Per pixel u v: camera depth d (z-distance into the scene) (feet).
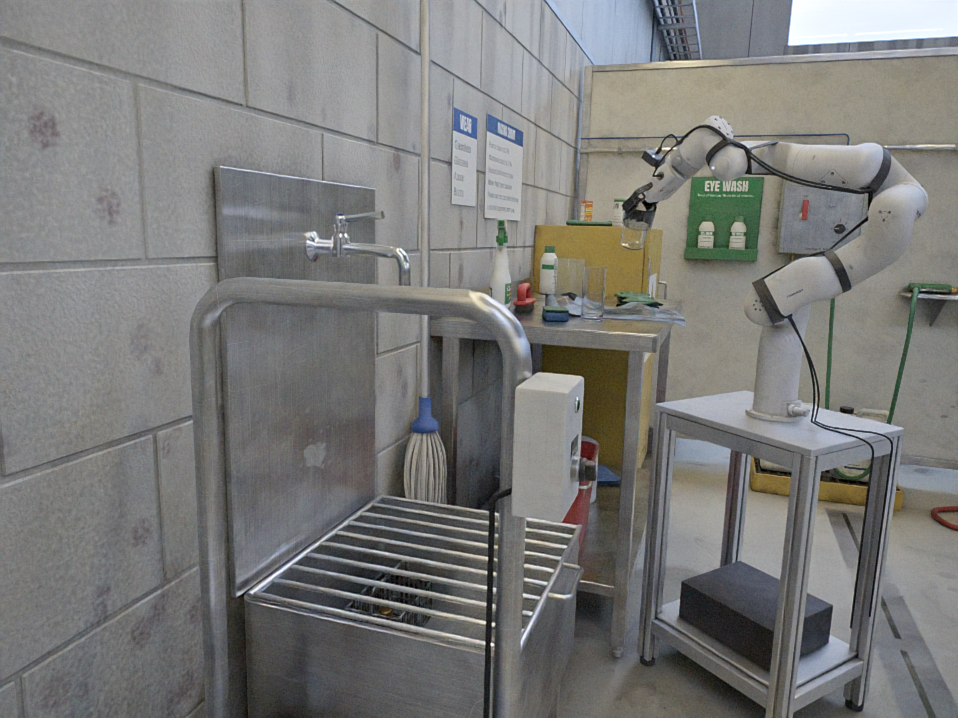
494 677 2.934
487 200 7.435
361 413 5.075
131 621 3.228
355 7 4.626
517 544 2.802
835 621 6.932
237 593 3.879
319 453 4.572
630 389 5.809
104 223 2.905
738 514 6.427
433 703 3.569
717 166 5.195
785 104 10.414
